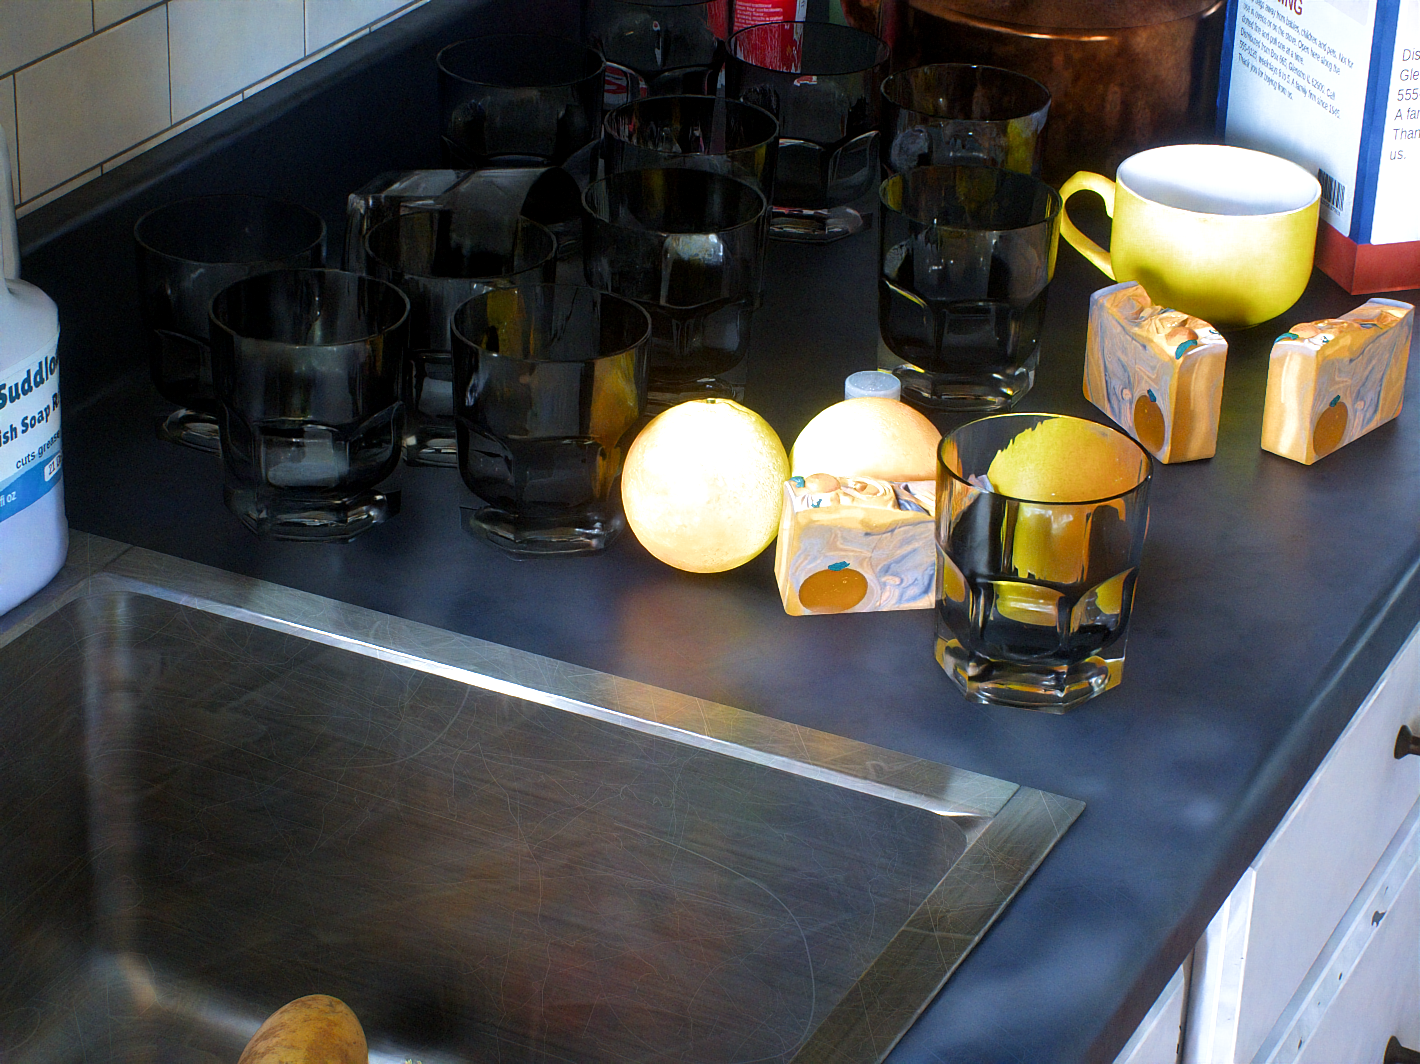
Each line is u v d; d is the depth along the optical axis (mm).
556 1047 1560
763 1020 1504
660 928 1509
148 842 1620
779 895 1475
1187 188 1921
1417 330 1882
